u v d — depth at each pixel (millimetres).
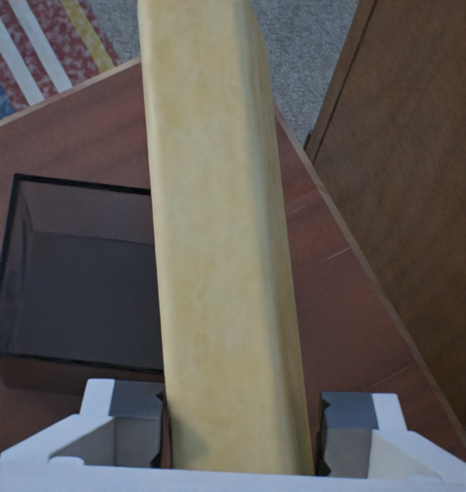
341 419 223
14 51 1735
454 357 1194
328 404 229
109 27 1762
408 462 211
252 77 246
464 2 840
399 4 940
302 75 1762
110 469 186
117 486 180
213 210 236
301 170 599
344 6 1798
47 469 184
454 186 1002
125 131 598
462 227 1026
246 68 245
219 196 236
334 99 1182
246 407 223
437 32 901
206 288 231
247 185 236
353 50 1078
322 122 1248
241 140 239
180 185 239
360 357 574
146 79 248
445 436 567
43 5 1759
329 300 581
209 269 232
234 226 234
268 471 219
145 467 222
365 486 185
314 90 1757
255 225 233
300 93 1754
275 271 234
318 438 237
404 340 578
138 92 604
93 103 601
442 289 1139
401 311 1283
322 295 582
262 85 258
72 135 595
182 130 242
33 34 1745
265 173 241
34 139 594
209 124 242
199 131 242
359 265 587
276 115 607
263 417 222
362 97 1104
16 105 1713
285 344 232
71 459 201
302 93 1754
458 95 916
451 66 905
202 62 246
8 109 1710
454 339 1171
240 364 226
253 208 234
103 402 223
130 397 226
